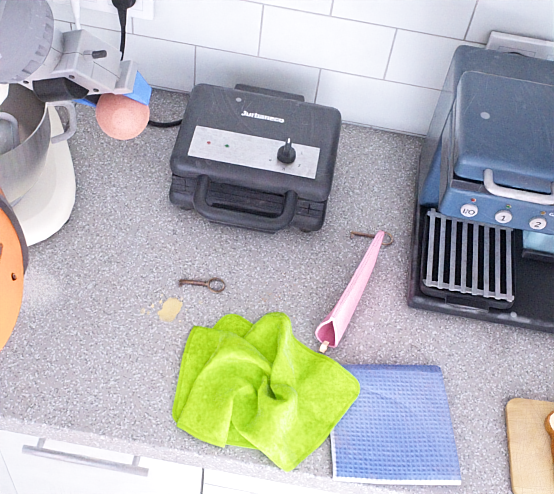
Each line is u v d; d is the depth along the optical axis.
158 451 1.058
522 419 1.111
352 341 1.167
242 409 1.082
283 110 1.256
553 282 1.218
